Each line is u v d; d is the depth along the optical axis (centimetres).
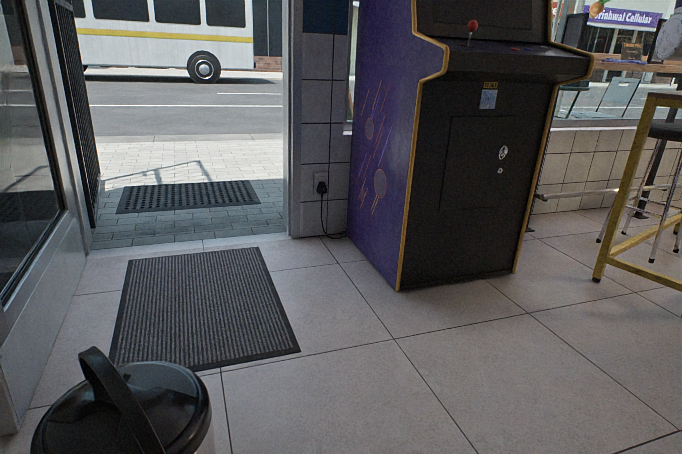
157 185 298.6
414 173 162.8
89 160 249.2
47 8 174.9
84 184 212.9
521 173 180.4
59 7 210.0
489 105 162.4
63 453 55.6
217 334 150.0
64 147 181.0
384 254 187.1
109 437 57.4
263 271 193.1
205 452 63.7
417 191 166.3
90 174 242.7
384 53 170.6
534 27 167.3
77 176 198.0
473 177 172.4
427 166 163.6
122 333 148.1
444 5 153.3
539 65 146.2
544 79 158.3
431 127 157.8
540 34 168.6
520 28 165.0
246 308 165.5
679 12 153.7
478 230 184.3
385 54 169.9
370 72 184.4
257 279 186.3
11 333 110.3
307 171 217.6
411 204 167.6
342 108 211.4
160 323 154.3
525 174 181.3
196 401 64.8
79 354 63.0
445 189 170.0
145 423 54.3
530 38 167.2
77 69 257.3
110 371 57.4
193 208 263.2
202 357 138.7
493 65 140.3
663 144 268.2
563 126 273.6
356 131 205.1
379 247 191.5
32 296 126.6
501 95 162.7
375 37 177.0
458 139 163.3
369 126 190.3
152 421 58.7
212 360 137.6
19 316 116.2
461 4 155.5
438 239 178.7
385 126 175.3
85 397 61.3
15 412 108.6
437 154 163.1
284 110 220.0
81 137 224.7
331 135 214.7
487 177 174.8
